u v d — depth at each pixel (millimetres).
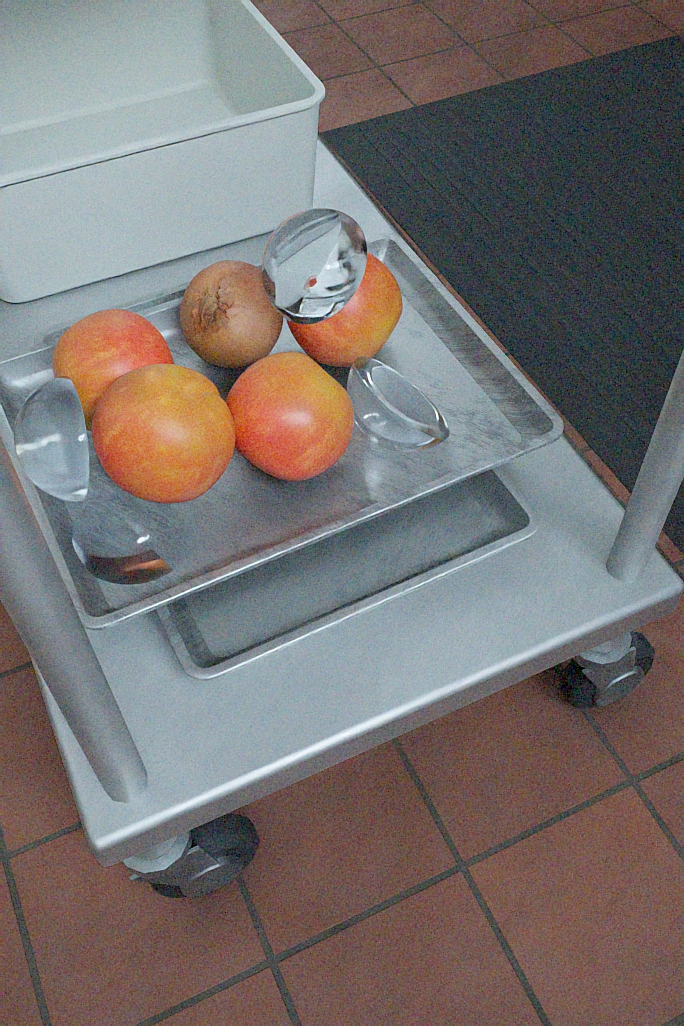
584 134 1298
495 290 1102
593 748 769
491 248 1148
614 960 673
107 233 774
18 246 747
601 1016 652
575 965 671
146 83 974
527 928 686
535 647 598
